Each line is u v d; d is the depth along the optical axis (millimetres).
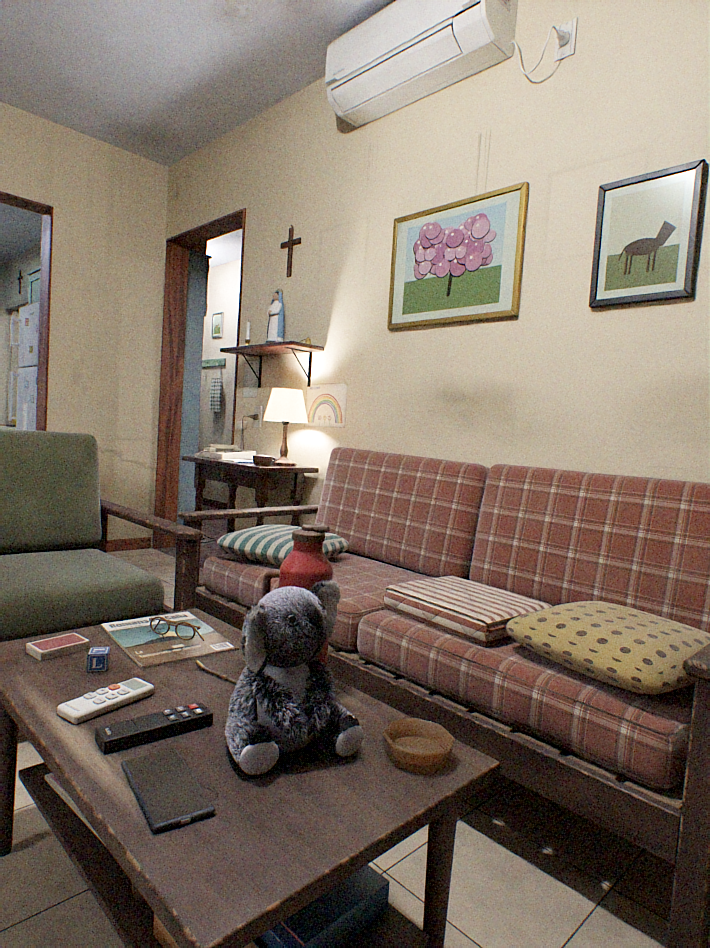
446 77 2261
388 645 1512
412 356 2443
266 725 839
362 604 1686
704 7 1675
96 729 856
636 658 1125
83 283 3661
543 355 2026
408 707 1424
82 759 811
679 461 1720
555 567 1728
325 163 2833
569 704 1171
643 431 1792
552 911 1134
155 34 2612
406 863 1236
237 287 6060
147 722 882
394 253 2480
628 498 1624
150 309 3974
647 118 1785
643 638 1193
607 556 1631
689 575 1486
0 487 1940
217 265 6326
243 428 3281
